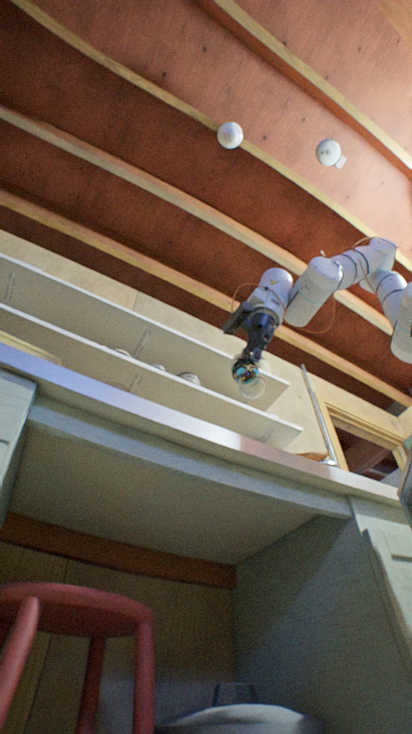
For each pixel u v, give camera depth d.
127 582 0.871
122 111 1.578
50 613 0.489
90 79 1.480
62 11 1.326
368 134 1.525
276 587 0.838
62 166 1.735
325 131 1.648
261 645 0.787
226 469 0.644
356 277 1.008
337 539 0.737
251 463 0.671
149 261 1.935
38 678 0.631
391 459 3.548
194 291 2.006
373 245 1.083
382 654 0.534
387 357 2.640
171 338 1.442
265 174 1.800
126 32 1.372
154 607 0.856
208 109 1.585
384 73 1.475
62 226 1.732
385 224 1.968
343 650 0.598
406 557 0.684
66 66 1.442
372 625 0.572
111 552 0.874
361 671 0.552
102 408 0.567
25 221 1.918
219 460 0.652
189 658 0.799
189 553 0.959
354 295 2.269
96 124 1.611
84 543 0.854
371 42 1.404
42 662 0.651
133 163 1.749
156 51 1.419
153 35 1.381
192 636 0.845
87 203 1.876
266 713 0.472
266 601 0.845
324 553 0.752
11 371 0.513
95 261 2.108
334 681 0.586
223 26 1.363
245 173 1.797
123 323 1.390
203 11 1.334
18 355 0.521
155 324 1.397
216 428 0.647
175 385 1.230
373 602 0.590
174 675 0.754
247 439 0.670
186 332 1.950
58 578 0.789
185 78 1.493
